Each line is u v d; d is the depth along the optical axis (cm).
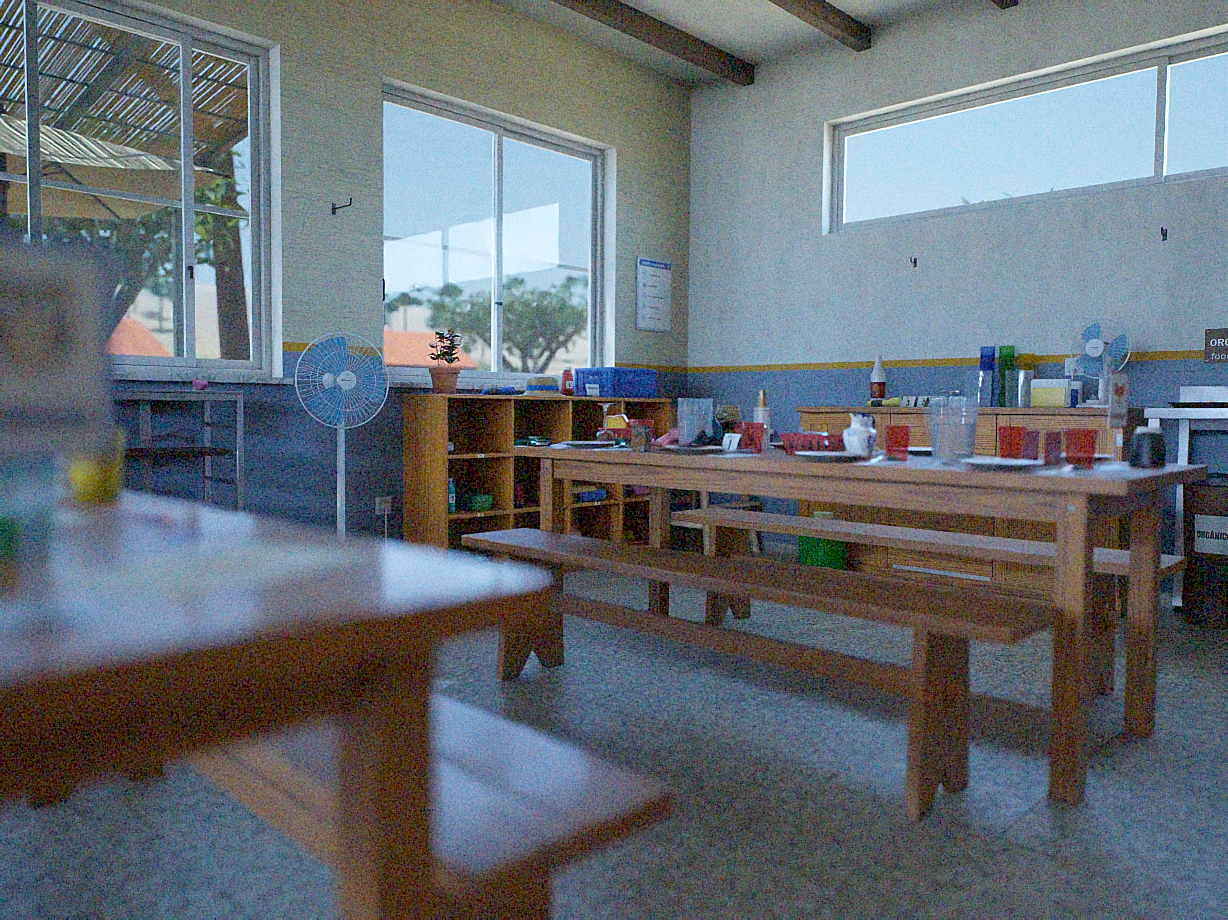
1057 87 443.7
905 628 364.7
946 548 292.8
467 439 467.9
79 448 58.2
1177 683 293.9
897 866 173.9
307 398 406.6
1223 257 389.0
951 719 202.9
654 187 567.7
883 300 499.6
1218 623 367.9
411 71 438.5
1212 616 369.0
